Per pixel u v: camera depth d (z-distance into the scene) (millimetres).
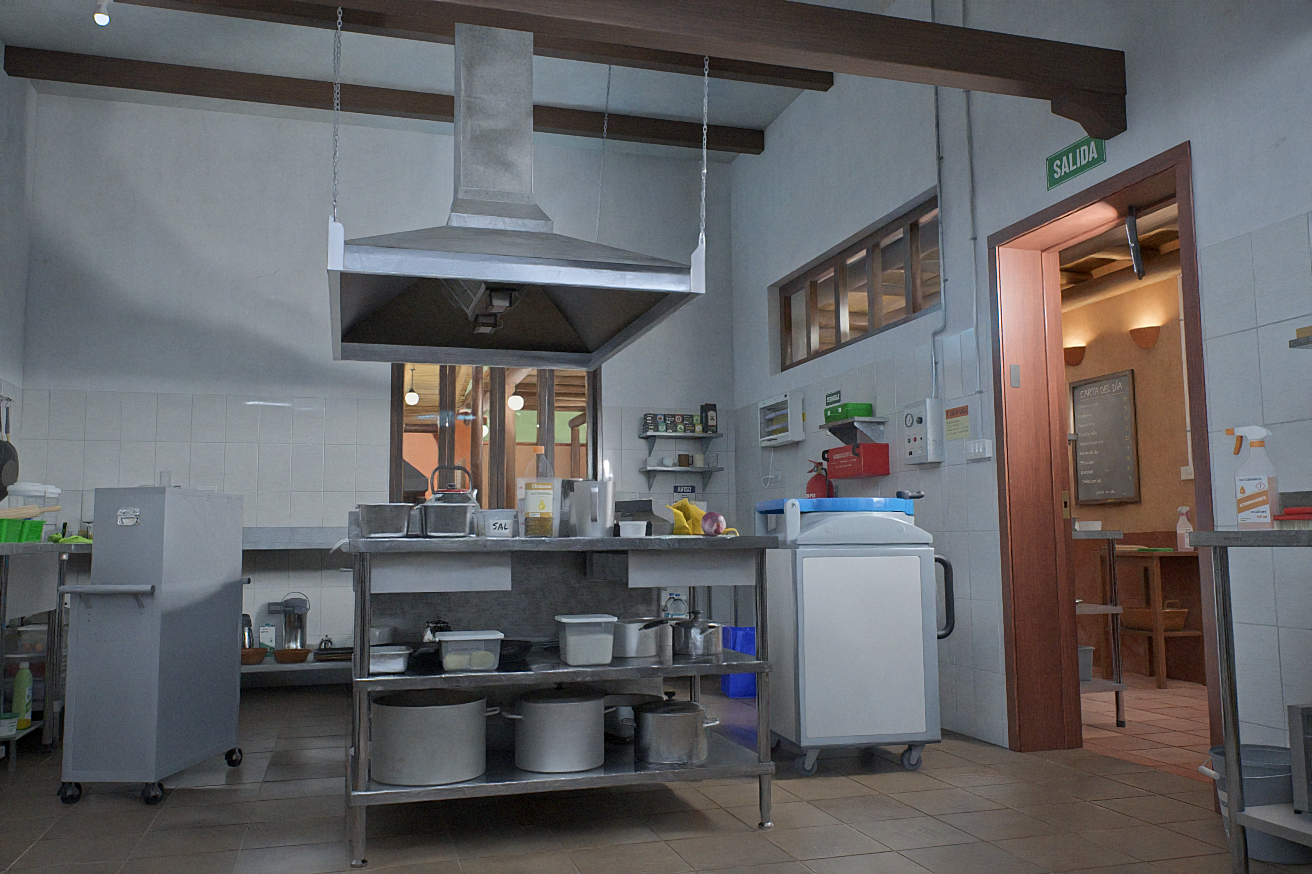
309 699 5931
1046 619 4385
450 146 7147
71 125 6478
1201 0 3461
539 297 5332
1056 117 4160
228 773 4026
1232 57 3335
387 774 2953
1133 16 3761
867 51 3491
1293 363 3093
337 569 6660
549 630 3786
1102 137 3848
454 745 2969
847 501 3995
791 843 3030
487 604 3732
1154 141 3650
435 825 3258
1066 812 3350
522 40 4747
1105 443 7085
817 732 3854
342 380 6789
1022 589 4367
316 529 6612
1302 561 3051
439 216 7077
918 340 5131
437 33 5450
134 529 3631
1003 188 4488
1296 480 3075
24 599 4062
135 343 6458
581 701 3129
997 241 4495
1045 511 4437
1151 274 6510
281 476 6620
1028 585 4377
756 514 4375
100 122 6527
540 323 5522
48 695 4475
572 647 3128
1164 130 3606
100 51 5902
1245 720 3231
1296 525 2484
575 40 5665
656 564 3225
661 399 7400
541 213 4586
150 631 3582
